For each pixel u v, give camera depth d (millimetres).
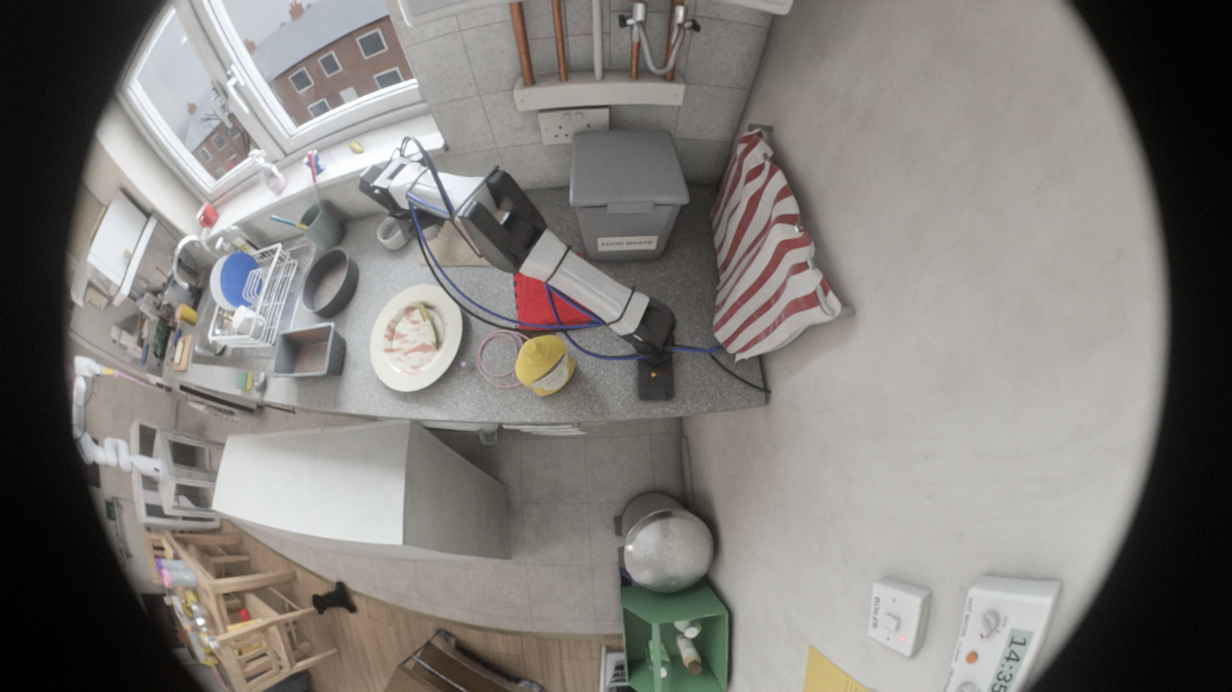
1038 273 100
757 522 622
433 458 809
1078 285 60
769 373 613
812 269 377
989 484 131
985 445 147
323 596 931
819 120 365
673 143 573
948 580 135
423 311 655
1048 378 90
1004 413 132
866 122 275
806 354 479
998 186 127
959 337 192
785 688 317
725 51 466
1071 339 69
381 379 579
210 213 560
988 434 146
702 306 678
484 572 1149
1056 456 67
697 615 663
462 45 417
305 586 927
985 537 115
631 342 542
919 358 246
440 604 1052
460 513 850
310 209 664
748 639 541
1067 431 61
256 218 635
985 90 104
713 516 948
